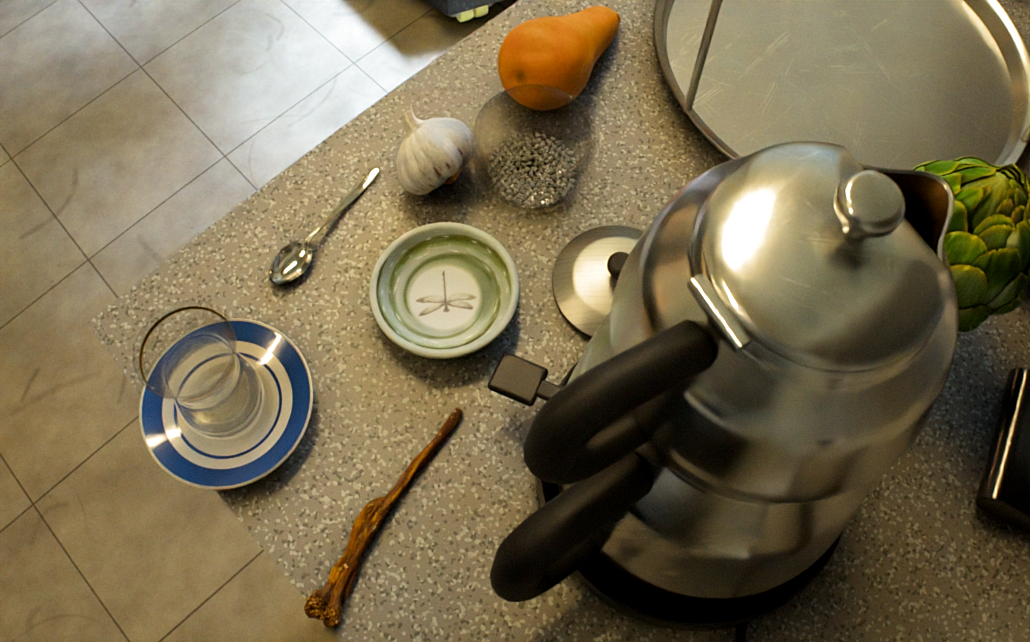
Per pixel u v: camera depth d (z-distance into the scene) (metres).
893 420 0.312
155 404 0.561
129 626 1.361
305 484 0.553
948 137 0.674
